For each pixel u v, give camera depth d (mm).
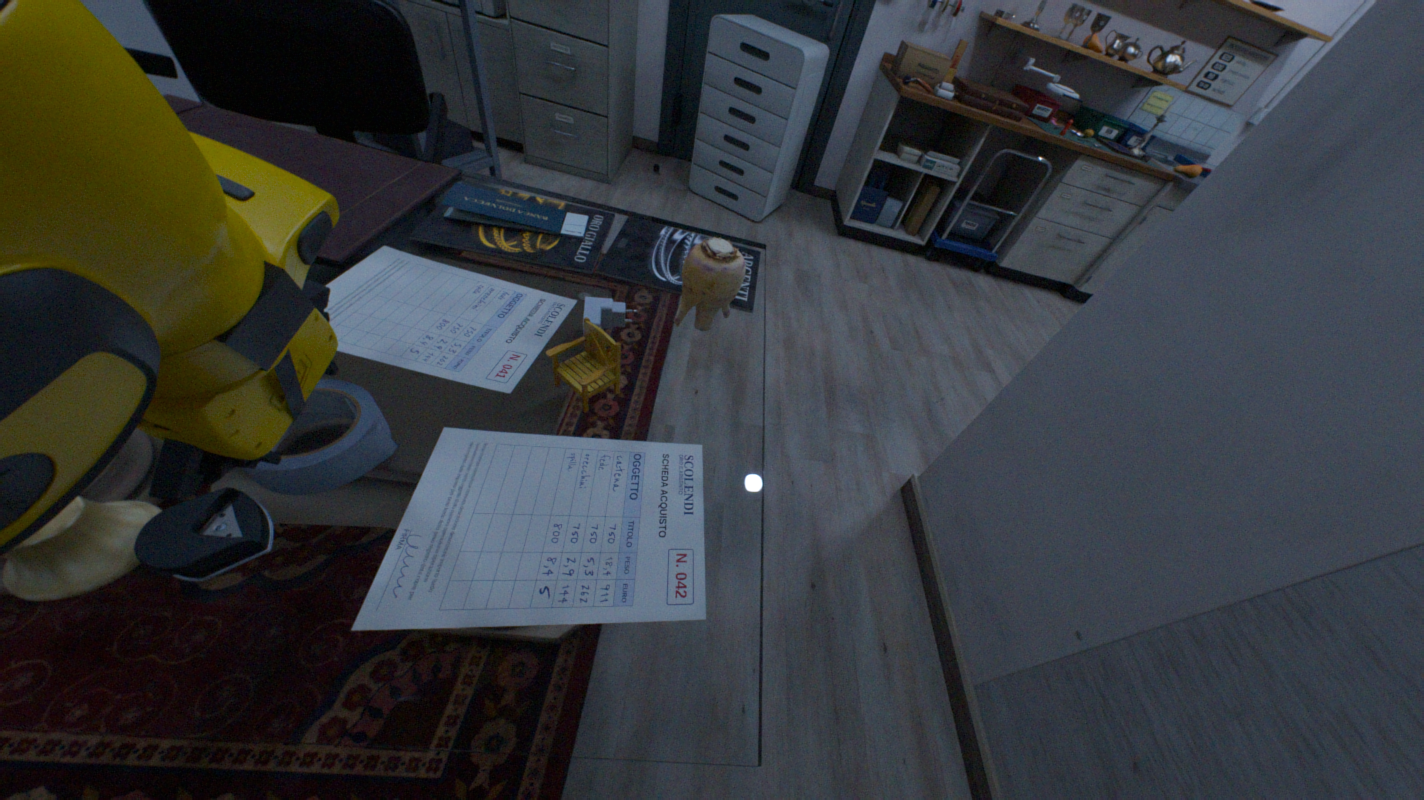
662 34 2559
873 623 1245
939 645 1234
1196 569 698
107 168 120
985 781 1000
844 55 2603
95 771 750
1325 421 589
